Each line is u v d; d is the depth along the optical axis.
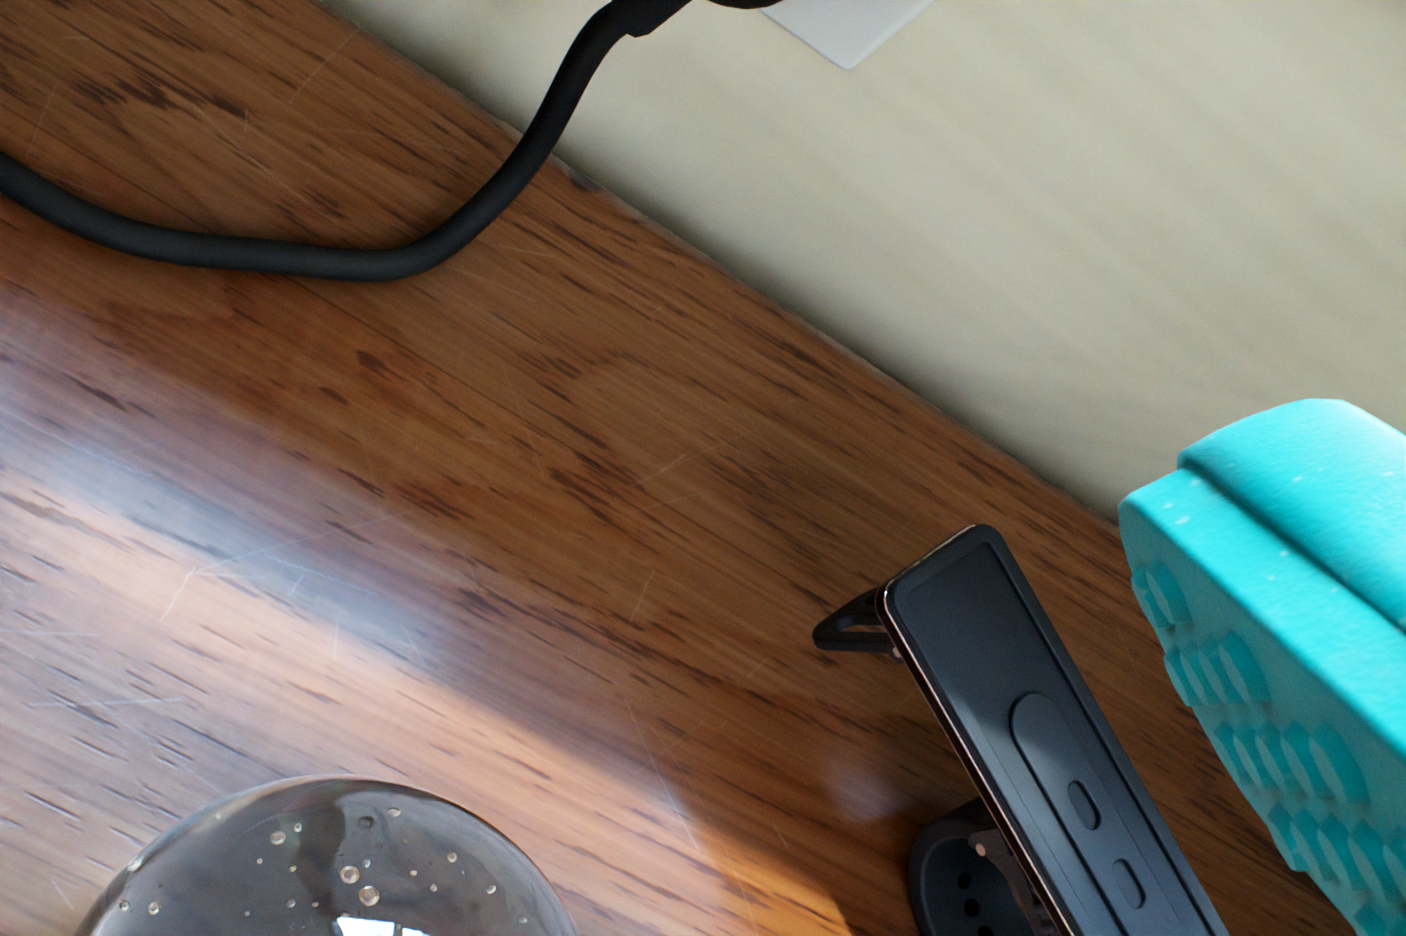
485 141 0.378
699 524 0.378
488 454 0.359
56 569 0.314
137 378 0.329
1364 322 0.374
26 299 0.323
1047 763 0.340
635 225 0.391
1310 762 0.069
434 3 0.385
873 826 0.379
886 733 0.387
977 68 0.350
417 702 0.339
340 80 0.365
